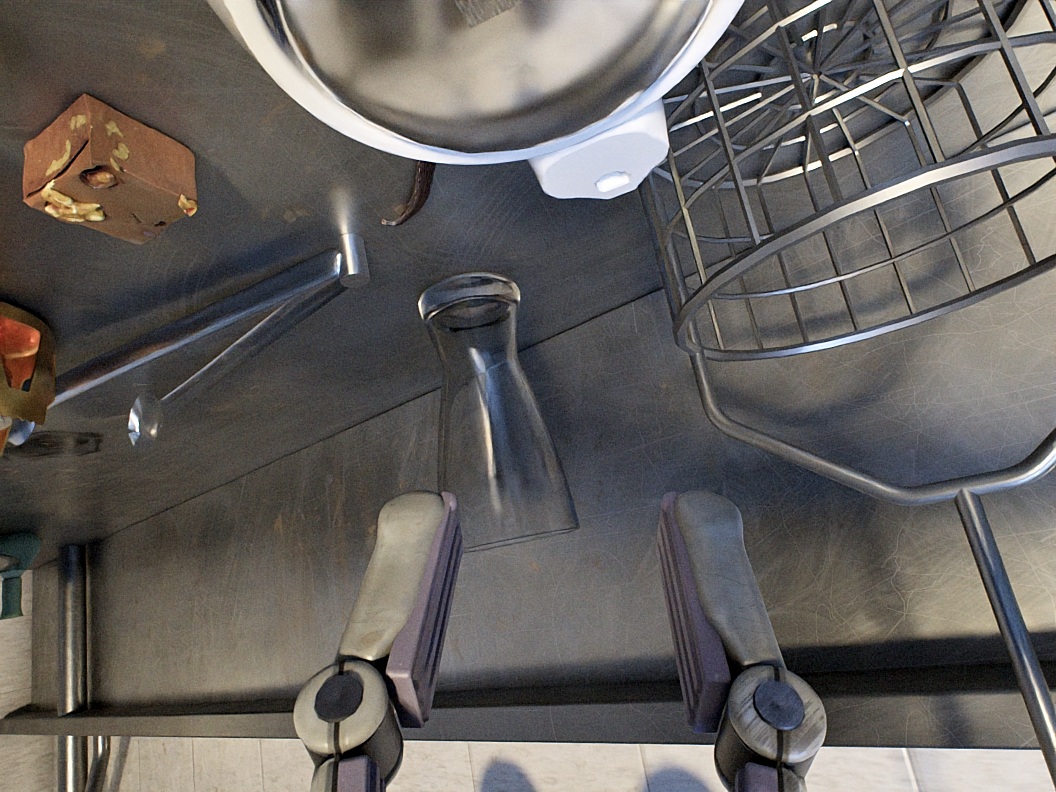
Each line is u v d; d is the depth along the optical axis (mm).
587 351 526
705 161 324
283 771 810
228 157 263
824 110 189
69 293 340
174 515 967
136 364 379
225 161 265
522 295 456
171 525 970
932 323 377
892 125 328
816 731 77
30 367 389
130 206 242
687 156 326
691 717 90
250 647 805
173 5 195
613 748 528
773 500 424
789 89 281
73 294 342
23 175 251
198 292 365
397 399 647
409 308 440
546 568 534
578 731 441
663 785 499
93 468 681
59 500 792
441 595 103
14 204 266
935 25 261
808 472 412
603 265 433
